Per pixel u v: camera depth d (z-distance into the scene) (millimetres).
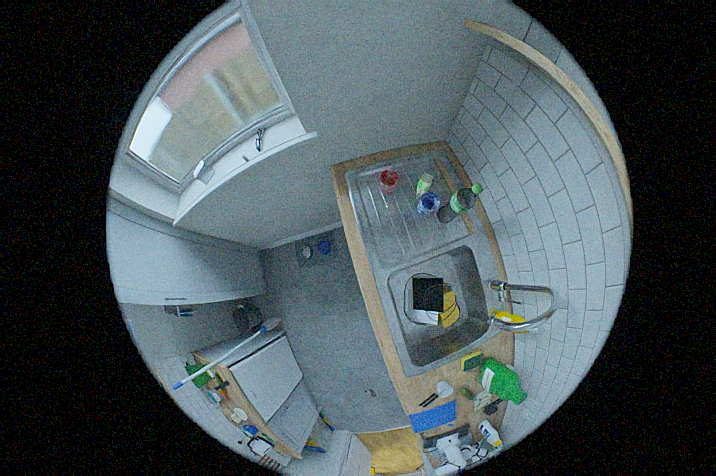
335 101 363
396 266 520
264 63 238
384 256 537
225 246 911
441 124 553
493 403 245
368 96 375
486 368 327
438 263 676
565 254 189
